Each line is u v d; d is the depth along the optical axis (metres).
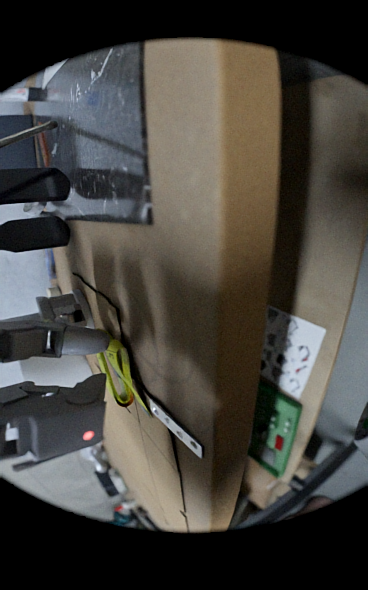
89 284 0.276
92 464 0.992
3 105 0.460
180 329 0.131
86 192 0.195
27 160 0.387
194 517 0.223
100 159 0.155
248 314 0.113
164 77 0.089
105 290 0.229
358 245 0.451
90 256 0.242
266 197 0.096
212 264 0.097
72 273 0.331
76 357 0.432
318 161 0.464
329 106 0.409
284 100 0.473
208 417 0.132
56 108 0.223
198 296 0.110
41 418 0.099
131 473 0.469
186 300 0.119
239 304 0.107
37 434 0.097
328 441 1.132
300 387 0.643
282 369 0.681
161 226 0.120
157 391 0.187
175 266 0.119
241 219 0.092
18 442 0.095
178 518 0.277
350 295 0.487
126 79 0.107
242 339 0.116
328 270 0.512
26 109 0.437
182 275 0.116
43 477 0.866
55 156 0.262
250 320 0.115
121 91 0.113
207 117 0.078
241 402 0.134
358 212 0.434
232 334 0.110
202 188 0.090
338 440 1.083
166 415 0.174
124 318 0.204
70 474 0.940
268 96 0.082
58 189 0.218
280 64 0.503
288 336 0.638
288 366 0.661
